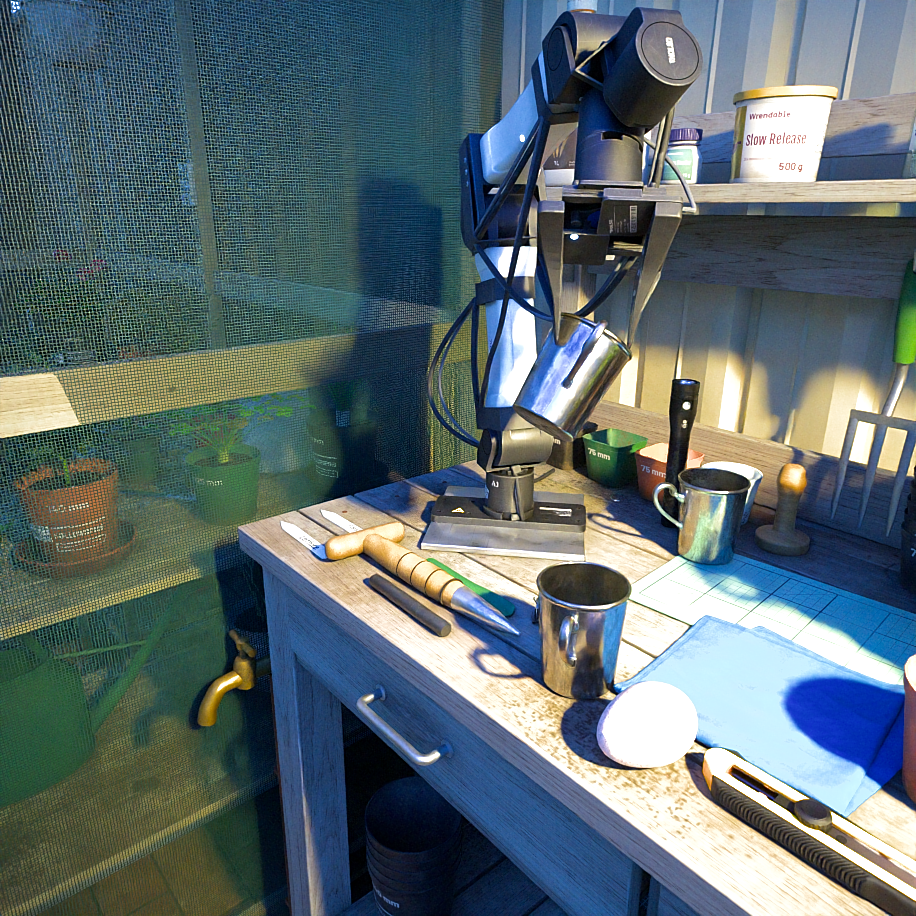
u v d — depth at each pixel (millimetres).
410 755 687
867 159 910
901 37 857
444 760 710
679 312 1166
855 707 611
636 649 697
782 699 619
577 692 619
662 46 550
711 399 1136
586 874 580
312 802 1046
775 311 1051
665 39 552
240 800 1201
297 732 998
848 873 453
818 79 948
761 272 955
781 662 667
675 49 553
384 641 717
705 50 1049
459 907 1151
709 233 998
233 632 1082
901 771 552
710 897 464
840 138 853
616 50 588
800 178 794
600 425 1215
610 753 533
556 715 606
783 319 1044
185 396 970
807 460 961
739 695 625
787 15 963
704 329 1125
